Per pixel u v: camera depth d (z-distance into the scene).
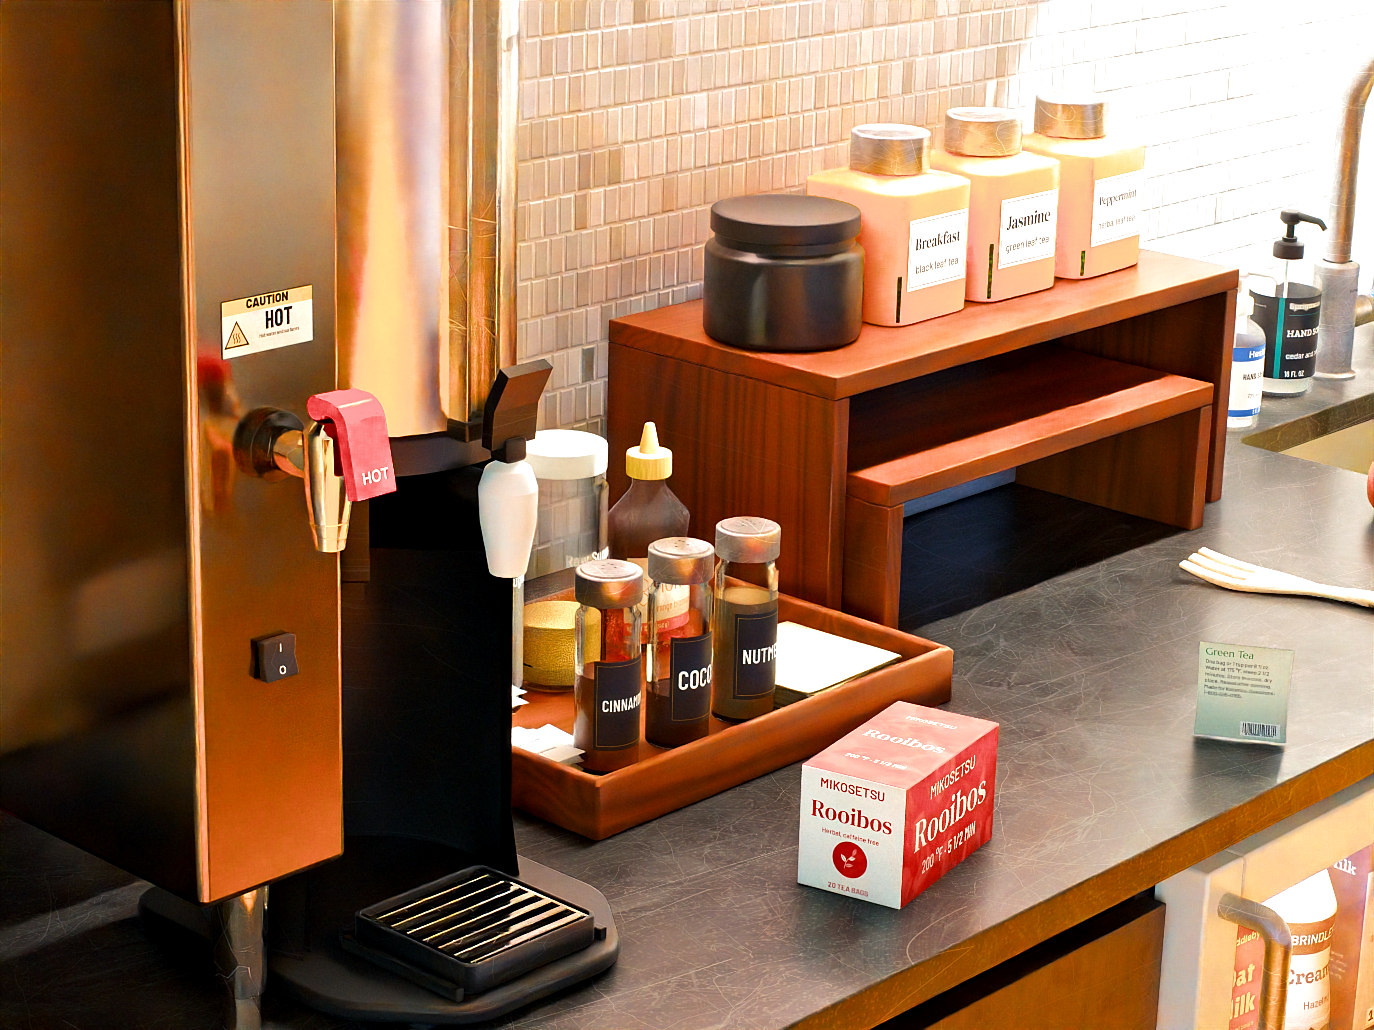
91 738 1.681
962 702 2.289
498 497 1.724
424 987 1.787
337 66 1.661
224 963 1.704
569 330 2.501
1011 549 2.637
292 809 1.675
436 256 1.709
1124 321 2.800
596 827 2.028
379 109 1.670
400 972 1.799
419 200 1.693
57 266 1.611
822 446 2.362
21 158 1.613
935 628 2.442
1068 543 2.656
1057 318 2.535
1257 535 2.690
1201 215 3.149
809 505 2.384
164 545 1.598
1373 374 3.222
